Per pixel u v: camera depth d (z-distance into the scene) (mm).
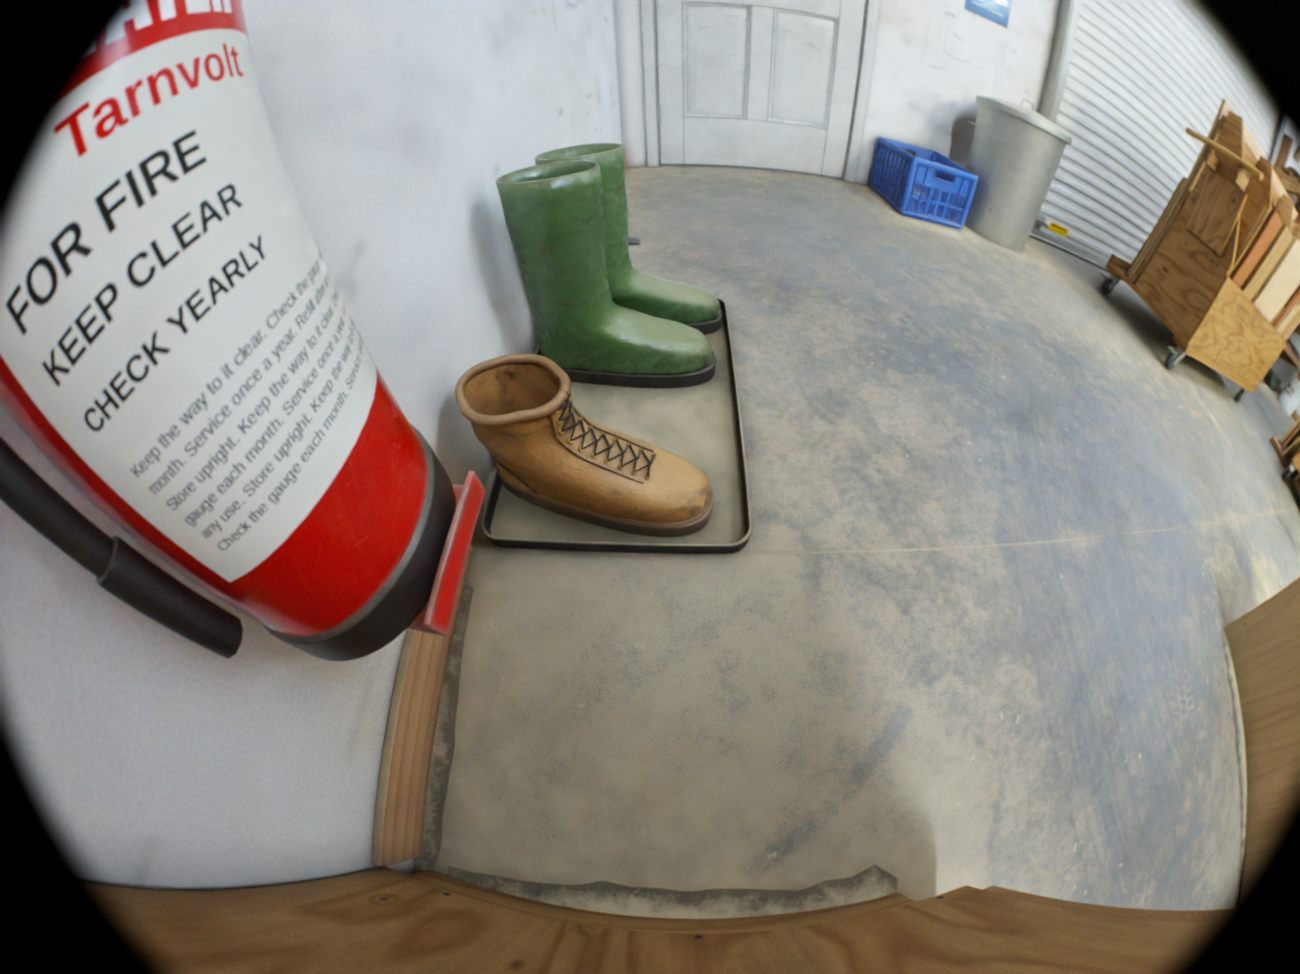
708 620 493
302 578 125
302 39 123
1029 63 819
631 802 369
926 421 675
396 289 357
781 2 945
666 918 282
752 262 1001
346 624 154
